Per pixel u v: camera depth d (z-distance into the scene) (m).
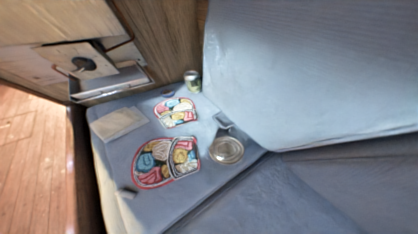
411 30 0.067
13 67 0.259
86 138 0.340
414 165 0.097
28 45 0.244
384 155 0.113
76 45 0.188
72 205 0.213
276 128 0.189
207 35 0.201
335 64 0.097
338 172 0.148
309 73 0.115
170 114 0.369
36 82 0.301
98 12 0.159
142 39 0.352
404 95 0.080
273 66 0.140
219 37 0.182
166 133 0.341
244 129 0.274
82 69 0.206
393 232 0.135
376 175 0.119
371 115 0.098
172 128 0.354
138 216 0.216
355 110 0.103
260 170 0.285
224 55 0.194
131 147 0.306
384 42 0.075
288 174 0.276
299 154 0.202
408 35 0.068
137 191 0.240
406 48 0.070
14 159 0.633
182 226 0.219
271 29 0.121
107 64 0.235
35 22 0.140
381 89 0.086
